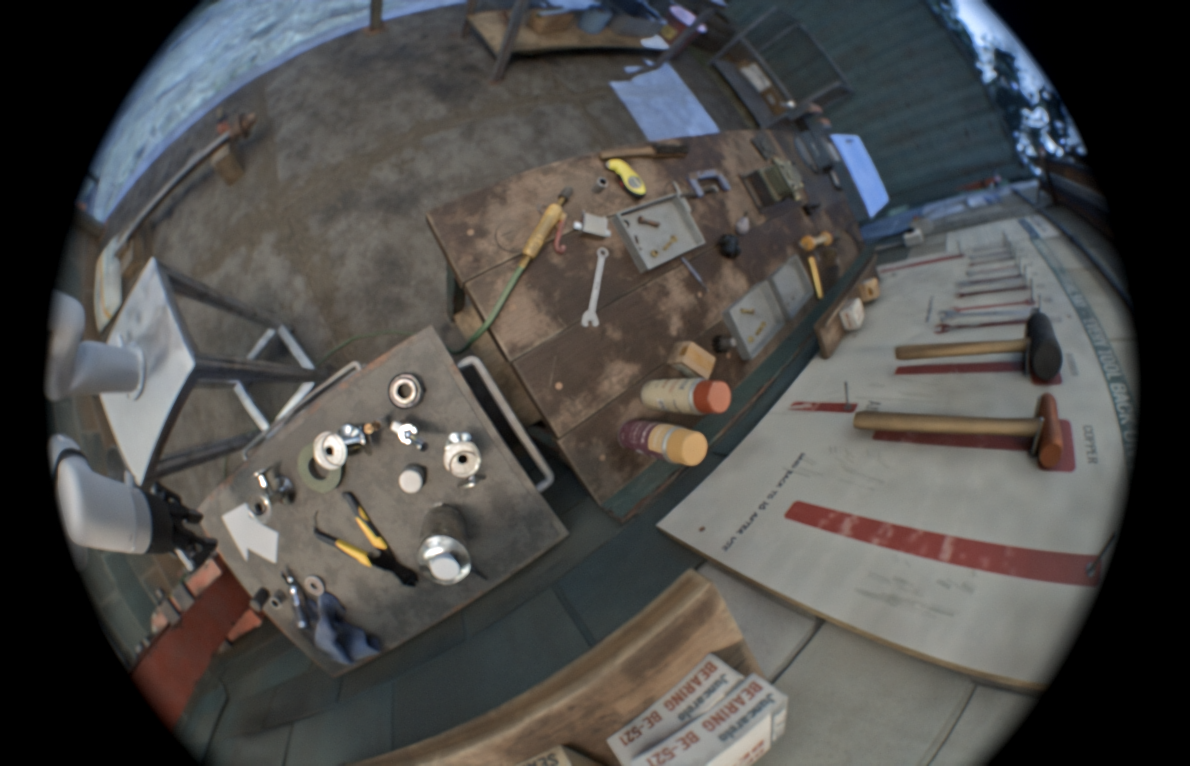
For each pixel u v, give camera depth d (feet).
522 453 4.498
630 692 0.480
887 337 1.799
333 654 1.199
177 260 2.365
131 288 1.693
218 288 2.921
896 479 0.954
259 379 2.020
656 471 2.295
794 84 6.827
